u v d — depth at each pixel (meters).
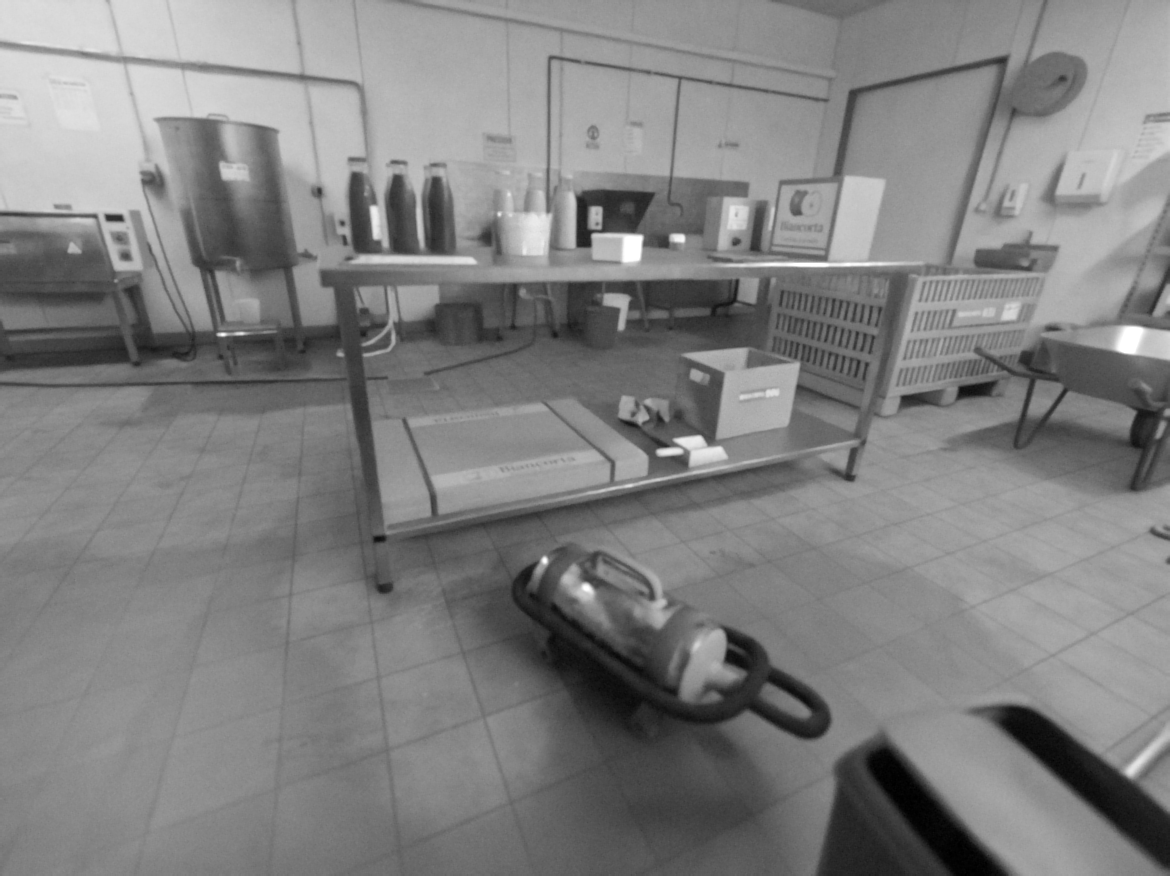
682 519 1.943
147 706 1.156
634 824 0.961
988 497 2.172
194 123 3.163
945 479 2.316
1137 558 1.795
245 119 3.813
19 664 1.251
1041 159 4.124
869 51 5.247
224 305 4.160
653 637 1.067
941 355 3.076
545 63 4.486
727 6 4.947
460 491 1.548
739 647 1.134
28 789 0.986
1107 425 3.028
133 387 3.148
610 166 5.031
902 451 2.591
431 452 1.776
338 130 4.061
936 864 0.539
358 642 1.345
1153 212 3.608
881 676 1.293
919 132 5.029
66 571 1.569
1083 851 0.499
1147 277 3.676
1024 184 4.184
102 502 1.935
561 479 1.681
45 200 3.538
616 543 1.787
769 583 1.613
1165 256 3.584
